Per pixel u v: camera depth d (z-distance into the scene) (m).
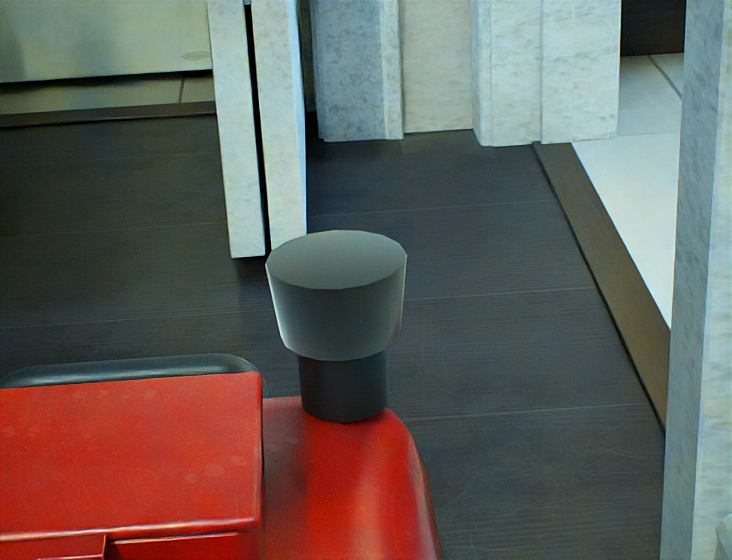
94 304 1.240
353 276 0.601
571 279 1.237
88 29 1.727
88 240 1.362
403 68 1.548
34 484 0.522
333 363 0.619
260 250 1.261
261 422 0.556
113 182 1.491
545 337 1.147
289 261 0.617
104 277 1.287
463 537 0.917
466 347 1.139
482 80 1.501
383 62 1.528
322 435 0.622
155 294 1.251
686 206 0.698
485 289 1.228
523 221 1.351
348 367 0.620
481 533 0.919
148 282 1.274
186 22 1.730
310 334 0.606
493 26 1.471
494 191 1.419
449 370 1.108
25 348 1.174
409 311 1.199
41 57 1.739
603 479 0.966
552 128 1.510
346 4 1.501
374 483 0.595
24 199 1.461
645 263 1.258
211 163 1.525
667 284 1.220
